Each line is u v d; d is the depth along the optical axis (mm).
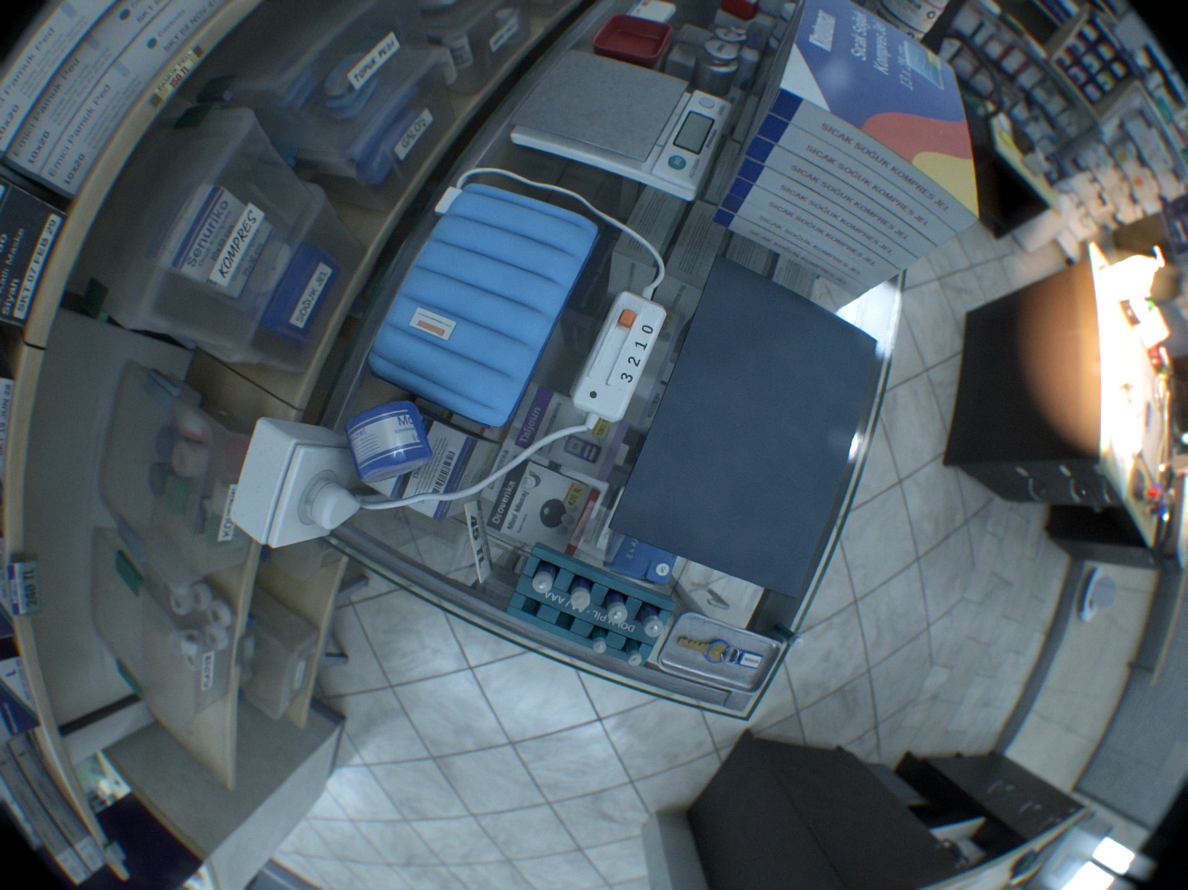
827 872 486
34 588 130
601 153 357
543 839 1138
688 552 348
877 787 824
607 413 343
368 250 590
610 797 1158
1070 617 1180
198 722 520
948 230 218
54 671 239
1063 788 1015
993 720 1148
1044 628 1181
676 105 347
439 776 1160
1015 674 1167
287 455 258
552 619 327
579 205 861
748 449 355
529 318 340
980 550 1220
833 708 1180
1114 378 514
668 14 395
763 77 510
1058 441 706
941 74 202
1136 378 512
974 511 1232
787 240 346
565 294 351
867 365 361
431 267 346
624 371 343
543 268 344
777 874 599
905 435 1254
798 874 548
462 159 1069
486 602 357
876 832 586
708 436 356
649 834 1069
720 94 383
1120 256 1051
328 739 1010
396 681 1190
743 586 1218
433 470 444
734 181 304
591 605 328
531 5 641
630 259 487
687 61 521
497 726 1181
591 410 345
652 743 1177
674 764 1169
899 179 208
